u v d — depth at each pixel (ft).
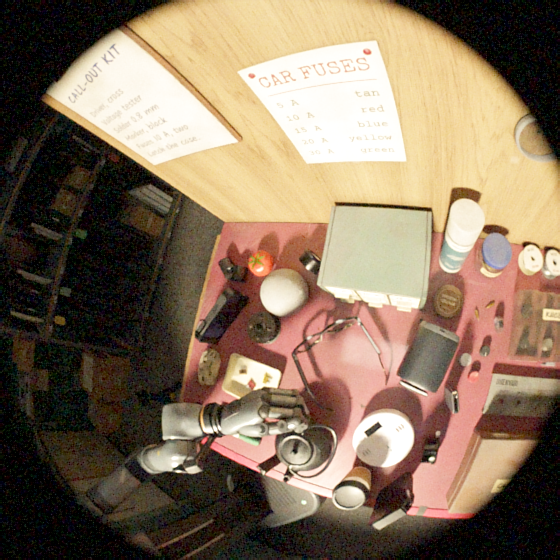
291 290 1.690
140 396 4.877
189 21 0.492
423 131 0.816
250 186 1.652
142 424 6.009
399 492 1.049
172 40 0.572
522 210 0.961
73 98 0.780
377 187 1.323
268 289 1.723
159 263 6.797
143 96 0.852
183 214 7.077
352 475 1.230
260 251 1.998
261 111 0.952
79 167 4.371
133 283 7.044
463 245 1.075
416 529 2.744
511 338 1.194
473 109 0.592
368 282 1.380
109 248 6.058
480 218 0.929
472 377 1.231
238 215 2.192
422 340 1.256
